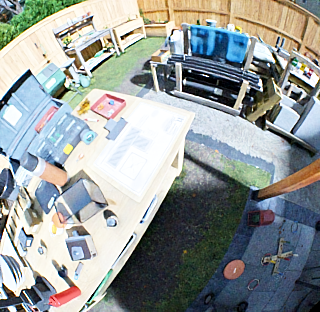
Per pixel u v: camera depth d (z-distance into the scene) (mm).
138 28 3507
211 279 775
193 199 1225
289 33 1486
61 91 2688
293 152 1184
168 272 894
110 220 426
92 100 868
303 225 714
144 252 1032
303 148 1161
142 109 723
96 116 774
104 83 2482
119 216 479
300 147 1181
